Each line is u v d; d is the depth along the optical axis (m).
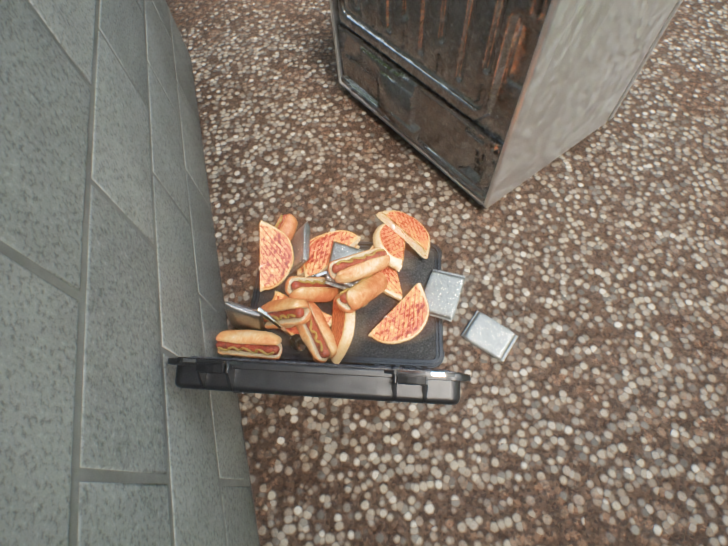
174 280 0.825
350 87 1.482
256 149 1.439
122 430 0.506
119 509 0.458
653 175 1.299
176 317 0.781
